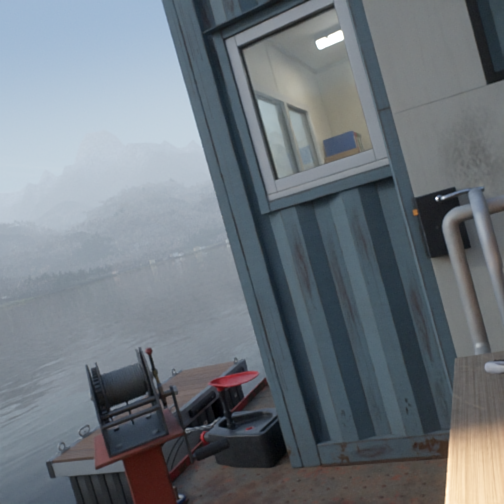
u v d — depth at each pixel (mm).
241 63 2176
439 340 1641
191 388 4607
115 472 3581
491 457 492
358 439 2208
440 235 1576
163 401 1421
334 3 2000
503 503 420
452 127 1588
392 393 2131
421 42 1582
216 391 4549
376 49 1602
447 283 1623
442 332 1638
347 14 1985
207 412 4437
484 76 1565
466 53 1567
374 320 2113
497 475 460
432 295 1634
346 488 2051
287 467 2372
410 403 2101
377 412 2197
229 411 2674
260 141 2191
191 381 4854
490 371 689
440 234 1575
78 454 3686
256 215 2286
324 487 2106
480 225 751
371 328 2135
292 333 2297
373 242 2071
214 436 2572
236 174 2252
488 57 1559
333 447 2254
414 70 1591
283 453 2500
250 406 3370
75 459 3623
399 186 1624
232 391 4901
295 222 2183
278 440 2484
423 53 1584
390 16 1589
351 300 2173
